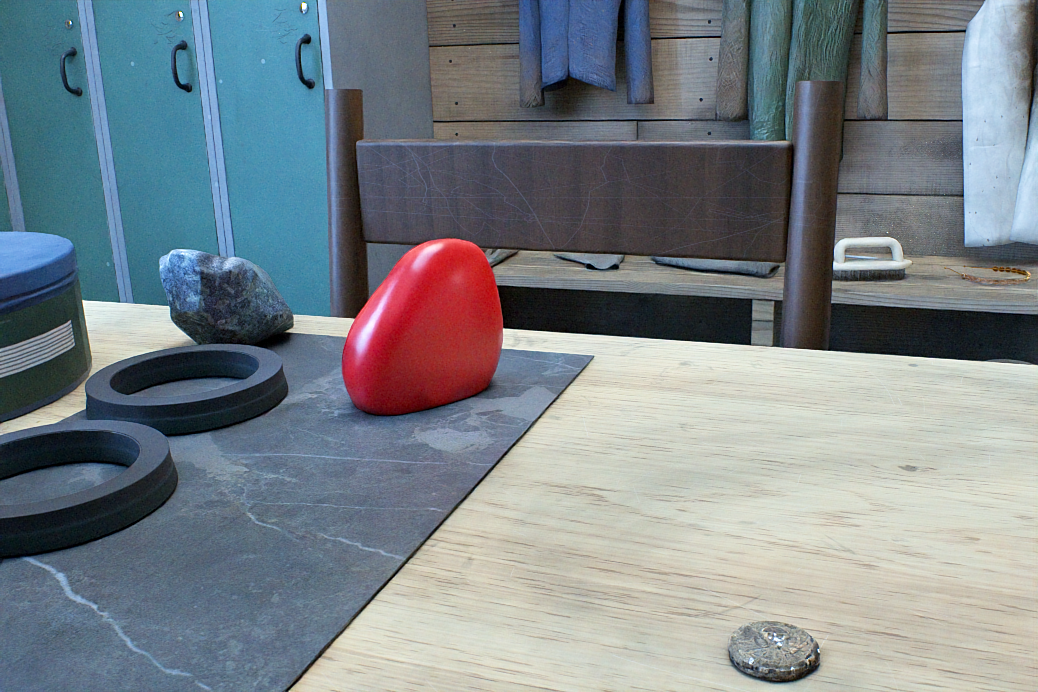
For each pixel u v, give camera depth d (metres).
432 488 0.417
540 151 0.660
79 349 0.570
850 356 0.571
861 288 1.918
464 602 0.335
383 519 0.392
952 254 2.173
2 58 2.320
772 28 2.023
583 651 0.306
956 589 0.330
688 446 0.455
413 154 0.696
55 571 0.359
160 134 2.225
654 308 2.448
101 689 0.291
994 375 0.531
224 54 2.109
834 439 0.456
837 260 1.968
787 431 0.468
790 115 2.072
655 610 0.326
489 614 0.328
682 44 2.244
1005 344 2.187
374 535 0.379
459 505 0.406
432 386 0.504
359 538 0.377
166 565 0.362
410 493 0.414
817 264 0.604
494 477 0.431
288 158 2.128
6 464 0.440
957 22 2.038
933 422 0.471
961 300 1.831
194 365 0.567
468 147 0.678
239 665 0.301
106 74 2.229
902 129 2.137
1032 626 0.307
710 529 0.378
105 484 0.392
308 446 0.466
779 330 2.279
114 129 2.265
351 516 0.395
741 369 0.556
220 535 0.383
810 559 0.354
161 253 2.319
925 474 0.417
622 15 2.272
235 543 0.376
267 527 0.388
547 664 0.300
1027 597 0.323
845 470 0.424
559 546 0.370
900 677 0.286
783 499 0.400
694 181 0.627
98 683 0.294
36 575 0.357
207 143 2.188
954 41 2.050
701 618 0.321
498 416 0.495
